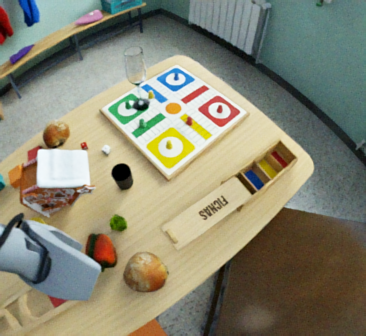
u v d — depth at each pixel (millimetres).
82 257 296
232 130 743
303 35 1383
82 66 2013
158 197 635
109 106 774
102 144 714
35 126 1664
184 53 2075
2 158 1520
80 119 765
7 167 673
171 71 862
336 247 807
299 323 668
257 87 1863
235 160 691
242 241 578
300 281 752
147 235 585
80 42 2172
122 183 601
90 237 523
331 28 1145
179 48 2118
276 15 1450
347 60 1199
